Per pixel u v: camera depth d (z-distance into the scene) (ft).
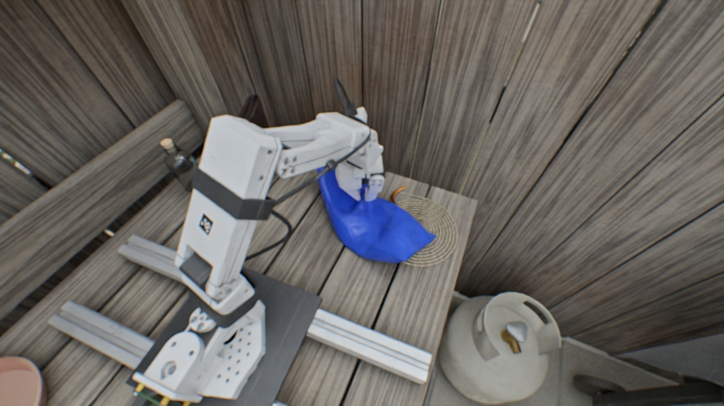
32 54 1.241
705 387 2.187
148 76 1.694
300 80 2.405
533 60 1.623
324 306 1.308
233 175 0.710
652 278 2.433
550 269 2.890
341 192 1.597
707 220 1.882
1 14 1.131
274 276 1.392
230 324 0.899
